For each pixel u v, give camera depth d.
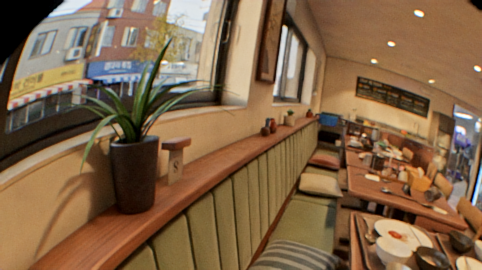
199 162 0.795
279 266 1.059
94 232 0.418
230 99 1.128
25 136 0.315
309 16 1.539
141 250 0.492
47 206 0.338
